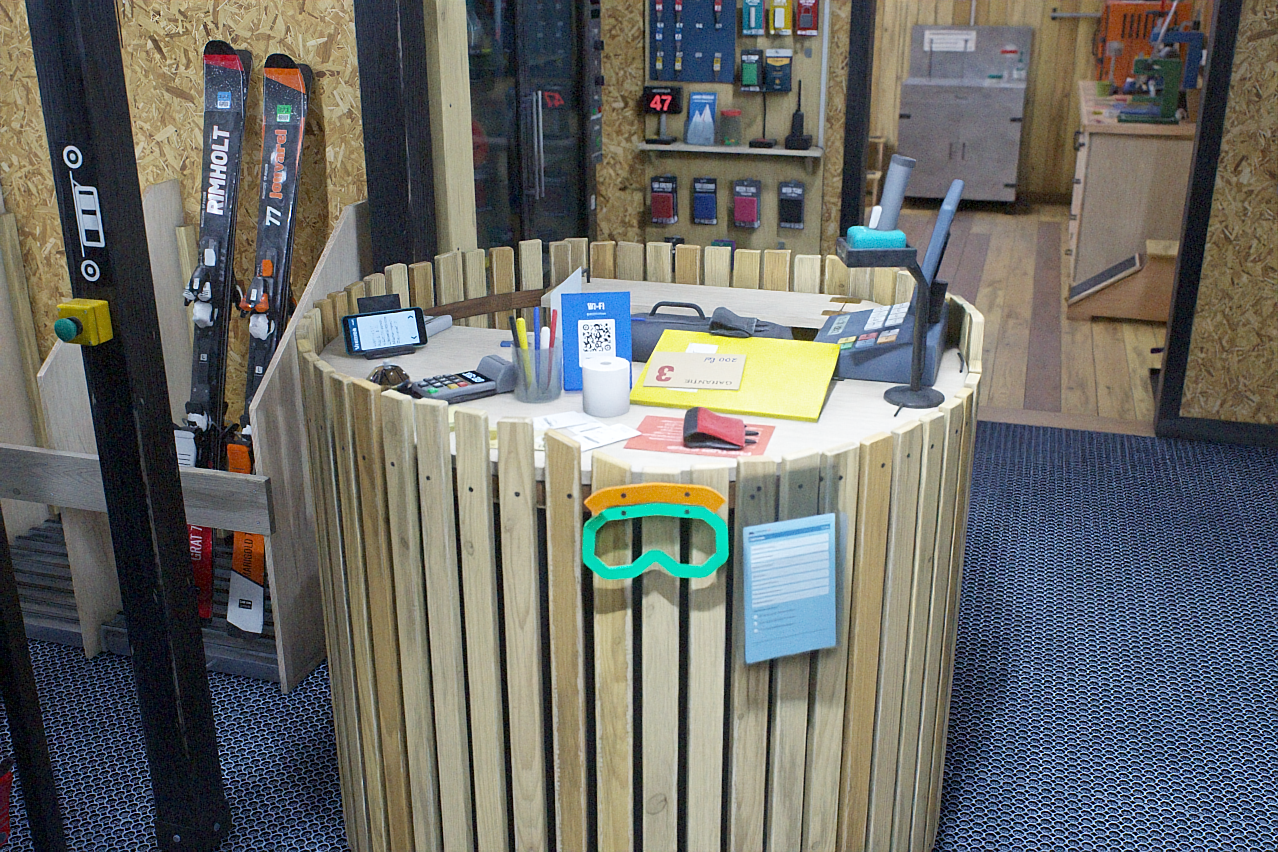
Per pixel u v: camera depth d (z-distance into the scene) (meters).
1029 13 8.716
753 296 2.770
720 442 1.929
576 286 2.384
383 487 2.012
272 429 2.994
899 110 9.182
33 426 3.882
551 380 2.242
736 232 5.022
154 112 3.444
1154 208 6.347
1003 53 8.600
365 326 2.368
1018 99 8.452
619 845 2.056
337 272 3.205
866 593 2.020
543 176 4.247
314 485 2.257
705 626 1.924
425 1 3.239
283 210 3.213
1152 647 3.381
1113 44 7.301
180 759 2.533
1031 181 9.077
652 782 2.013
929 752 2.327
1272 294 4.535
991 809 2.746
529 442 1.837
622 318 2.161
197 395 3.288
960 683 3.215
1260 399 4.666
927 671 2.226
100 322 2.194
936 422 2.027
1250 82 4.332
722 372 2.160
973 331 2.284
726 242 4.971
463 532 1.929
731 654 1.971
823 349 2.206
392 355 2.375
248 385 3.240
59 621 3.520
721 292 2.804
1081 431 4.874
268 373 2.972
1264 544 3.950
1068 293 6.345
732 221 5.012
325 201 3.380
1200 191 4.485
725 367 2.173
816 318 2.607
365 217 3.312
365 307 2.380
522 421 1.828
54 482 3.140
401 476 1.960
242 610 3.276
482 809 2.100
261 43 3.282
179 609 2.454
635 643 1.957
